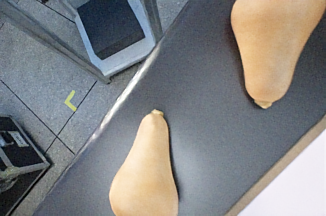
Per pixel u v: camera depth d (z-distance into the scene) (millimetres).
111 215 250
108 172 261
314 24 173
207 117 230
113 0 1030
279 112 206
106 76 1103
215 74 235
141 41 1039
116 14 1008
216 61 237
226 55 234
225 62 233
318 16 169
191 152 230
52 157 1278
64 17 1451
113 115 274
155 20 770
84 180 271
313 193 184
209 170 220
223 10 245
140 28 946
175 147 237
